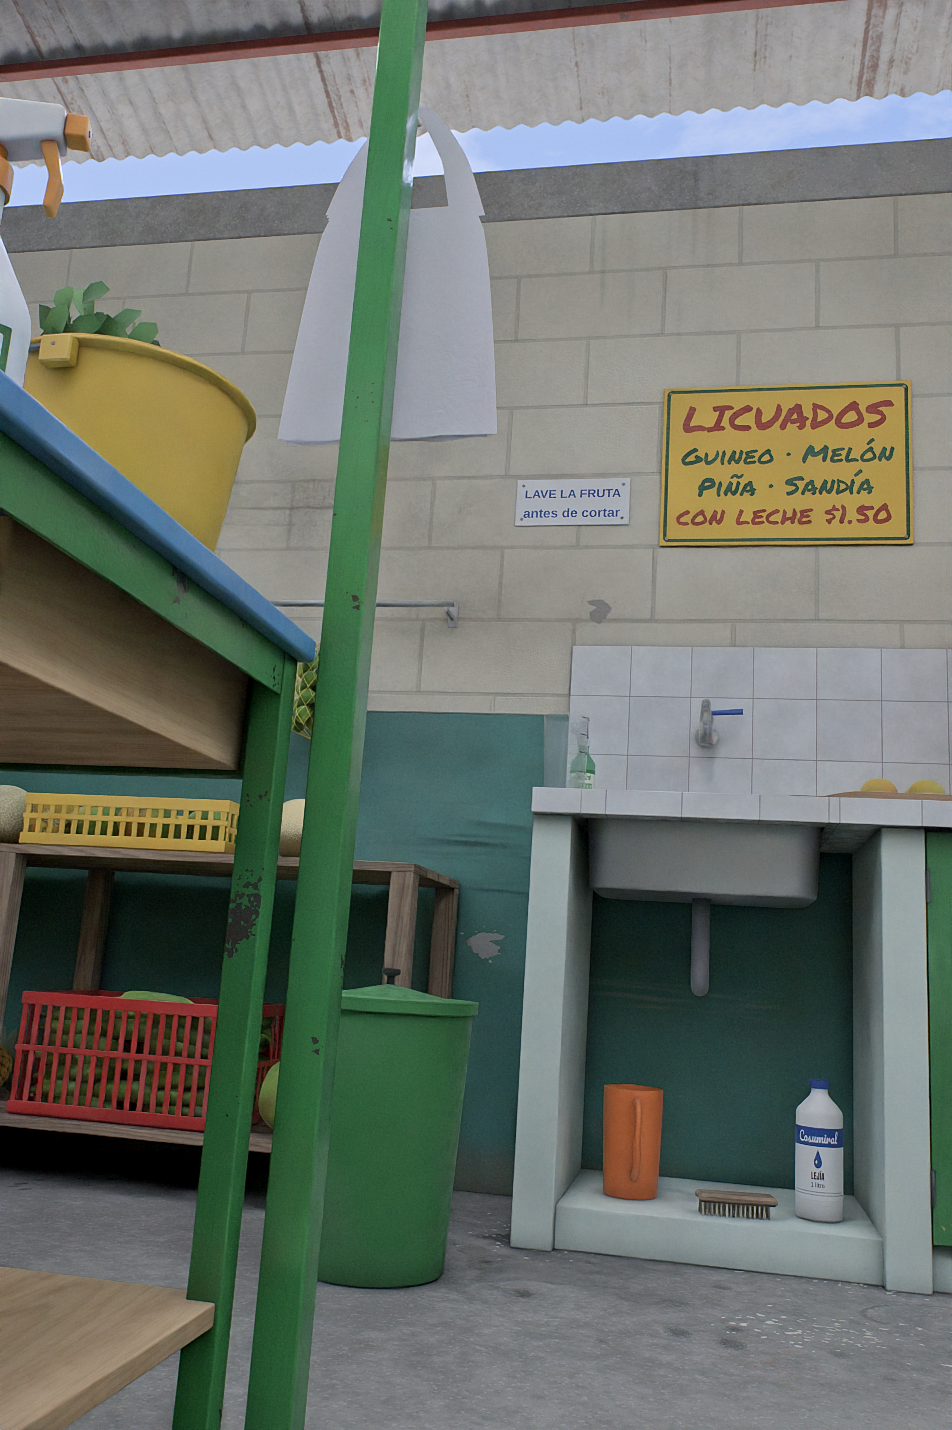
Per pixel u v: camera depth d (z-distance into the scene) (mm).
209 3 3525
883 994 2189
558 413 3140
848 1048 2651
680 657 2915
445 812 2954
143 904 3054
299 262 3405
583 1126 2723
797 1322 1845
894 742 2770
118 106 3870
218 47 3614
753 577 2937
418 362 1211
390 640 3086
